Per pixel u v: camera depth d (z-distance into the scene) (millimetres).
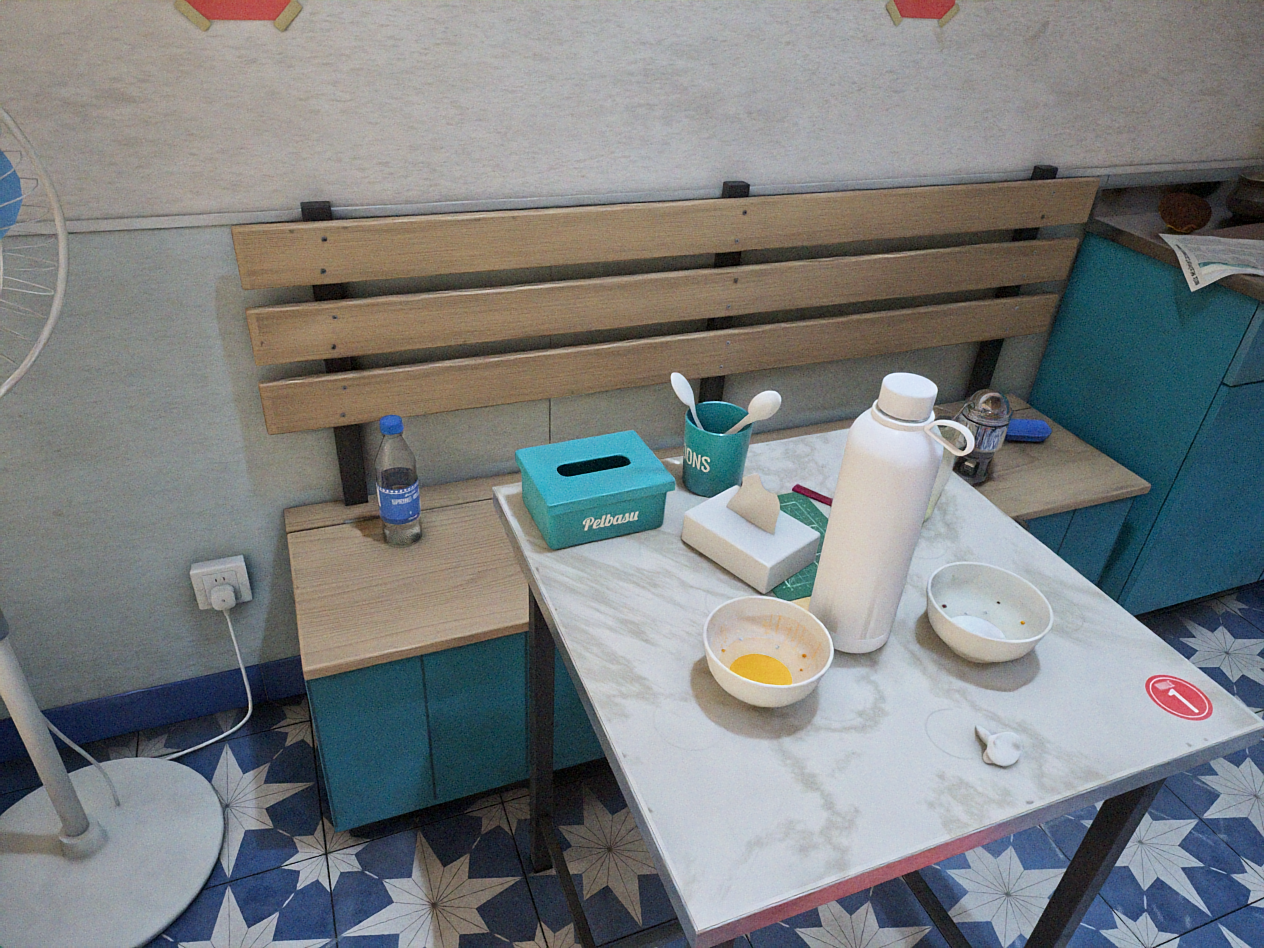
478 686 1379
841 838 708
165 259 1249
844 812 728
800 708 820
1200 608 2142
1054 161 1753
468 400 1485
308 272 1278
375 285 1378
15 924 1318
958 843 719
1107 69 1682
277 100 1199
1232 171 1949
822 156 1554
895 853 699
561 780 1618
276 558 1573
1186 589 1996
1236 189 1865
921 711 826
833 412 1890
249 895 1404
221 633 1614
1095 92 1701
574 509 966
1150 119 1787
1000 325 1860
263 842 1482
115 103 1134
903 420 755
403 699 1334
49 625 1480
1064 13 1582
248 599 1565
